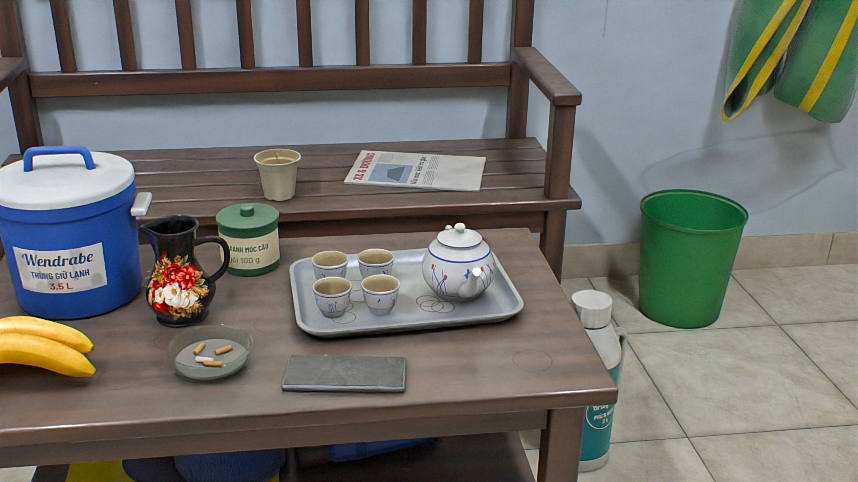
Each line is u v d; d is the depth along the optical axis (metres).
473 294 1.314
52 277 1.284
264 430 1.178
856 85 2.152
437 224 1.840
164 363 1.224
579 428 1.228
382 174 1.943
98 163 1.337
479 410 1.167
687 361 2.061
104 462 1.494
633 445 1.784
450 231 1.371
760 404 1.913
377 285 1.362
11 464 1.150
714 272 2.112
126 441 1.158
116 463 1.492
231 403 1.143
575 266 2.409
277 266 1.485
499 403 1.166
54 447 1.148
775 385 1.978
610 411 1.671
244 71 2.031
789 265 2.497
